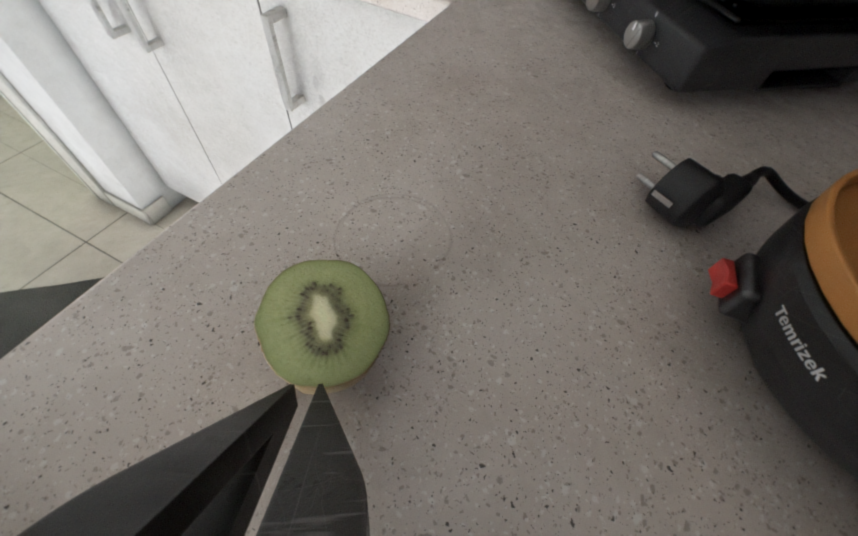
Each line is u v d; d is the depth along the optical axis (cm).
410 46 35.7
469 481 15.5
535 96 32.5
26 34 84.6
